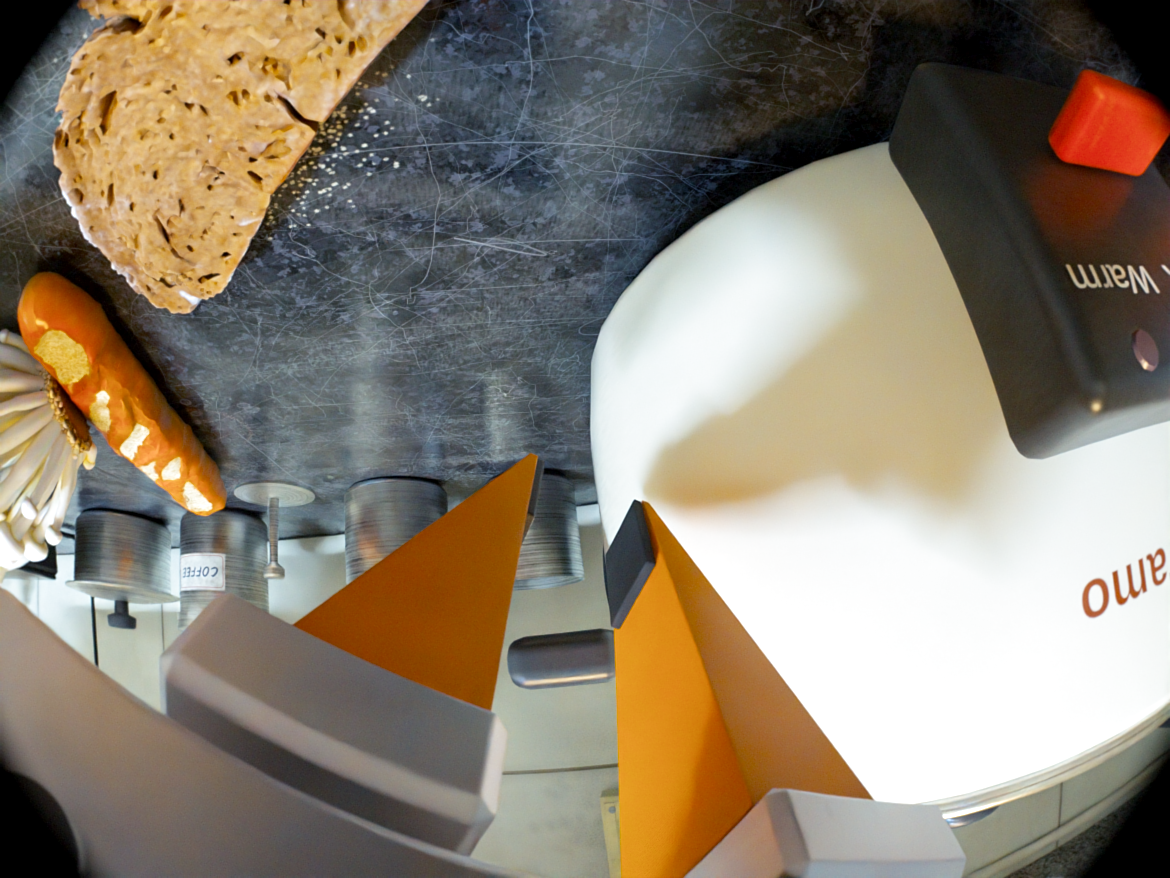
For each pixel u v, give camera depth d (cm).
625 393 16.9
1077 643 7.7
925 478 10.1
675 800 6.2
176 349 20.6
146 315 18.0
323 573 51.7
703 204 17.7
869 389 11.1
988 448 9.5
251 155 11.2
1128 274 7.2
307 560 52.2
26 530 15.6
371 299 20.3
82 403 17.9
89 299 15.1
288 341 21.9
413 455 35.6
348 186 14.9
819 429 11.6
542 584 43.8
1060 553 8.4
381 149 13.9
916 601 9.7
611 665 16.1
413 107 12.8
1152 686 6.7
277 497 39.3
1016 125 8.5
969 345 10.1
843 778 5.6
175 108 9.2
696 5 10.7
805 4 10.5
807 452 11.7
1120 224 7.5
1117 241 7.4
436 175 15.2
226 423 27.8
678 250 15.6
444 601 6.3
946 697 8.8
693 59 12.3
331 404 27.7
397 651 5.1
